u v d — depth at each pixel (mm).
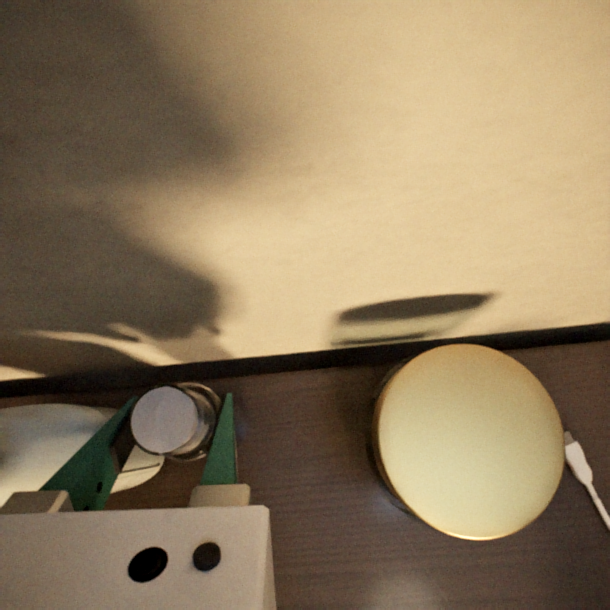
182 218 100
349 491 242
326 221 108
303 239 116
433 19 56
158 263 122
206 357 260
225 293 152
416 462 152
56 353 215
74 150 74
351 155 83
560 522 235
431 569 230
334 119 73
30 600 83
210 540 96
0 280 123
